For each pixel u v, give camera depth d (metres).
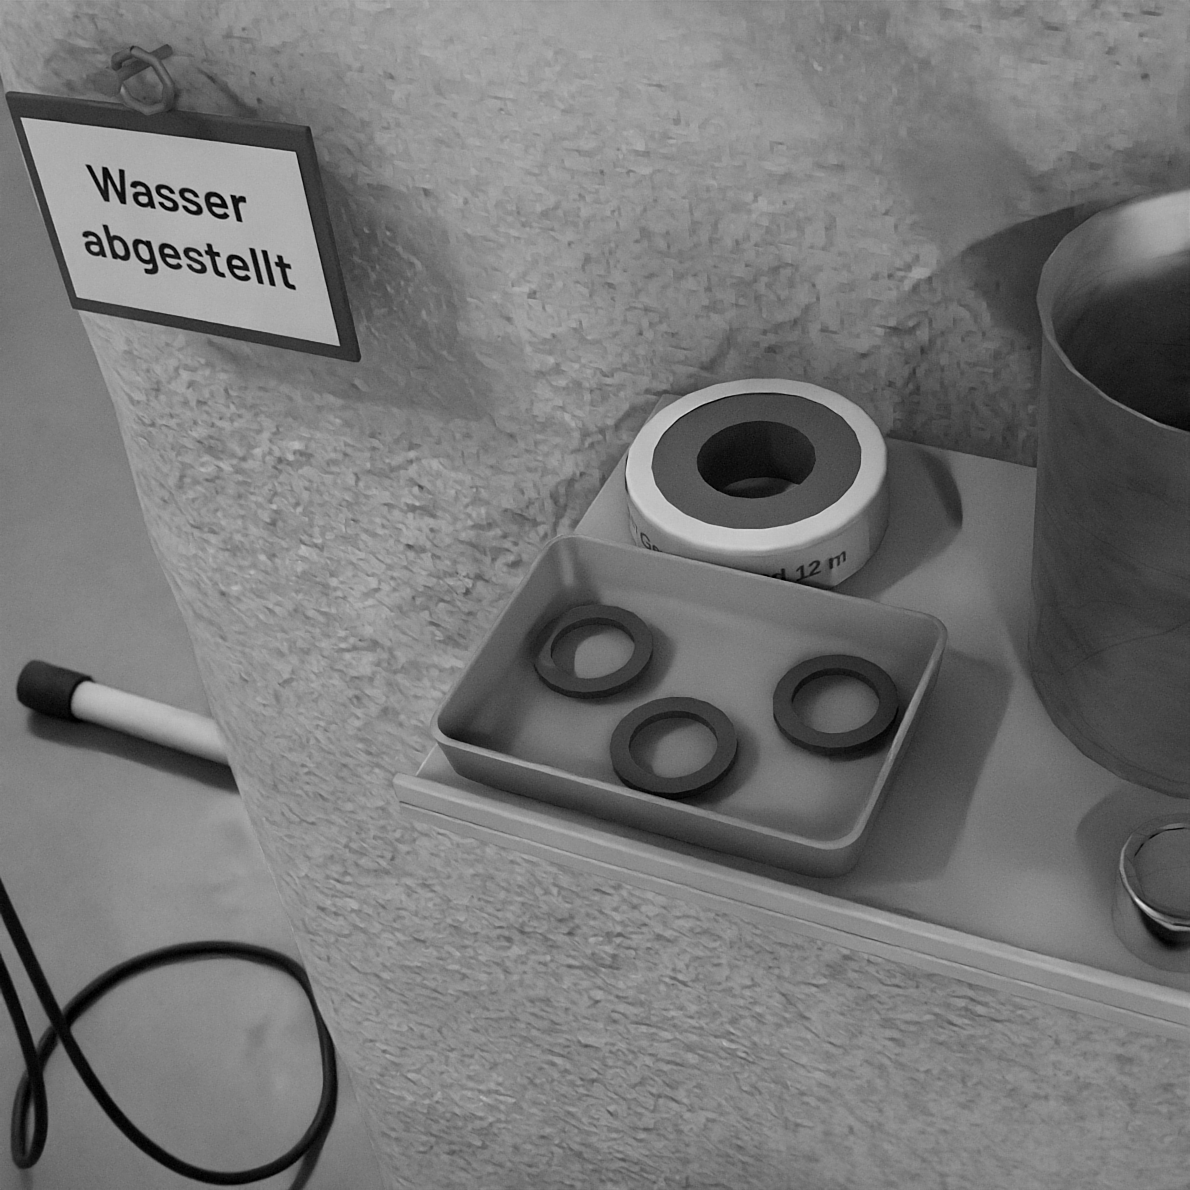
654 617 0.399
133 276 0.488
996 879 0.345
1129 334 0.363
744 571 0.388
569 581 0.406
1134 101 0.360
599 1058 0.696
